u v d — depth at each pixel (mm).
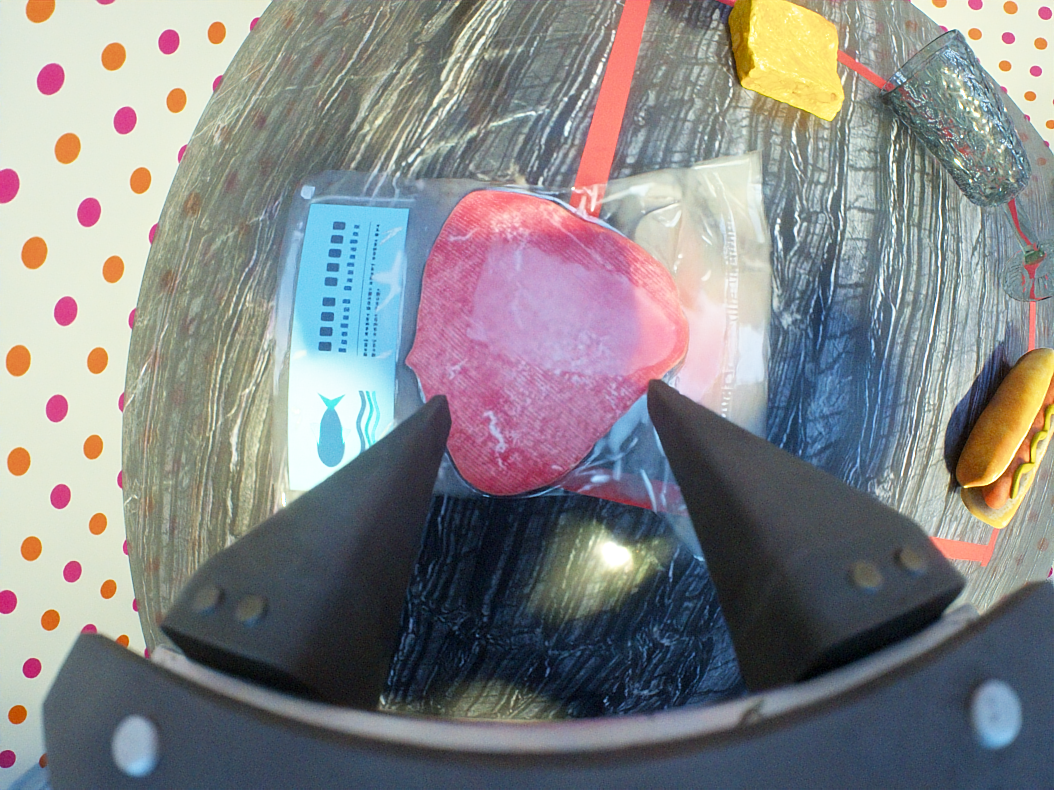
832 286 153
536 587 167
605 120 150
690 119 149
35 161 61
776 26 120
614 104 149
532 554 165
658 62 146
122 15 60
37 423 102
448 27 147
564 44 147
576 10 144
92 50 58
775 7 112
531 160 153
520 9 145
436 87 150
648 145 151
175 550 173
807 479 50
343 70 150
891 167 145
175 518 171
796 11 112
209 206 157
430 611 169
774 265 153
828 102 131
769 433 159
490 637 169
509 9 145
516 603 168
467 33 147
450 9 145
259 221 157
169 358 164
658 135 150
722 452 62
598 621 167
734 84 145
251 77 150
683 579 165
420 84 150
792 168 148
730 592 51
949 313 150
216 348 163
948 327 151
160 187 149
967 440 147
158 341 163
